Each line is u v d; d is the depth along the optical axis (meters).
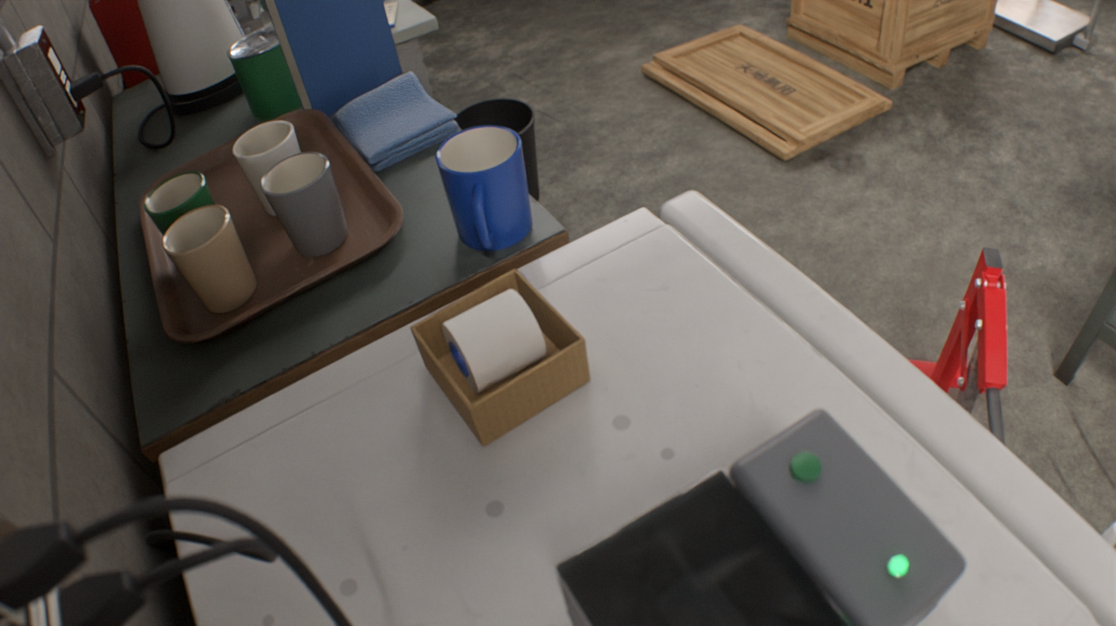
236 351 0.645
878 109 2.259
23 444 0.410
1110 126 2.145
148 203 0.688
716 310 0.602
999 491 0.449
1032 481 0.448
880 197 2.001
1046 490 0.441
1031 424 1.405
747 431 0.516
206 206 0.659
